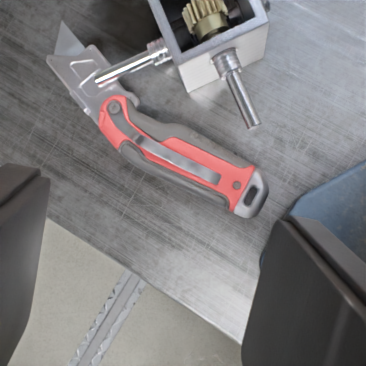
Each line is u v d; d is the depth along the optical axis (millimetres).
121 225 275
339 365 53
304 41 266
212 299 264
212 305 264
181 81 275
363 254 237
